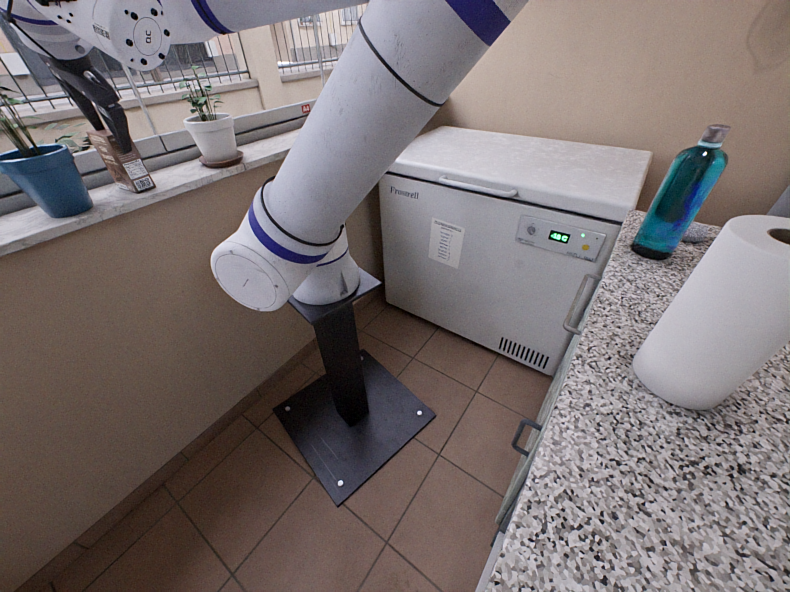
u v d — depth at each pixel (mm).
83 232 758
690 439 392
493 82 1518
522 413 1346
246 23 521
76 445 908
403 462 1212
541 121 1489
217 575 979
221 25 528
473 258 1326
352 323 1011
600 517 335
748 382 449
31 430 812
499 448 1239
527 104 1486
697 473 363
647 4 1119
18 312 717
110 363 904
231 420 1347
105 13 412
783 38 997
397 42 328
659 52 1163
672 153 1287
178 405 1126
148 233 867
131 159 737
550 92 1411
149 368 998
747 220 345
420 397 1421
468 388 1447
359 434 1288
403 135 409
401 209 1410
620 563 306
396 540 1030
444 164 1214
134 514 1112
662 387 427
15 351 736
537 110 1475
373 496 1128
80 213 695
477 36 324
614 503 344
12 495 828
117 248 823
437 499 1114
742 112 1125
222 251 569
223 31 541
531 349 1406
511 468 1183
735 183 1229
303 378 1520
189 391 1142
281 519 1085
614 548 315
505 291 1321
